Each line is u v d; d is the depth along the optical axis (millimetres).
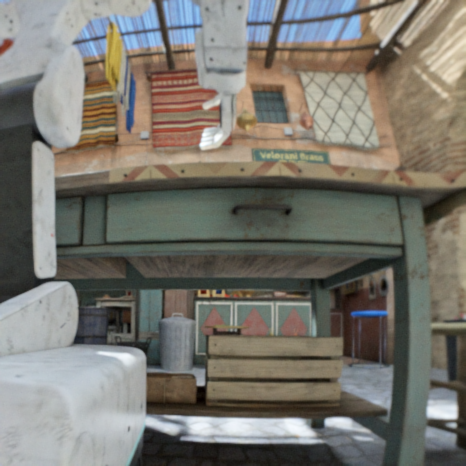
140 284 1442
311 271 991
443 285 2537
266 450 1010
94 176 712
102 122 4006
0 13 653
